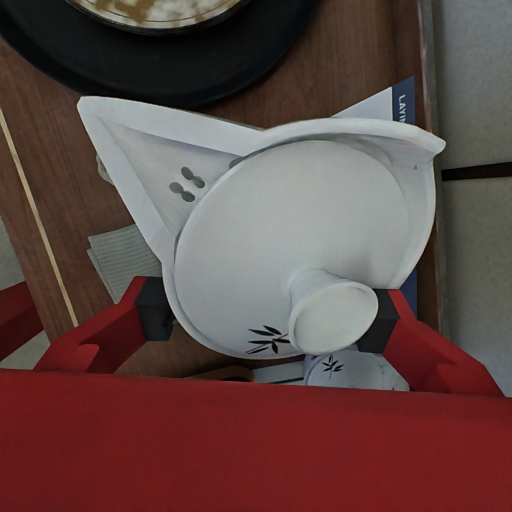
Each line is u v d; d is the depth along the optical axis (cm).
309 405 6.3
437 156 29.8
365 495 5.1
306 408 6.2
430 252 32.8
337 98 32.2
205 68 30.2
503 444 5.8
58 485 5.0
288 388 6.7
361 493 5.1
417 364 9.3
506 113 23.3
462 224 30.3
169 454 5.4
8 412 5.9
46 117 30.4
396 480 5.2
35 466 5.2
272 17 29.7
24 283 81.2
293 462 5.4
